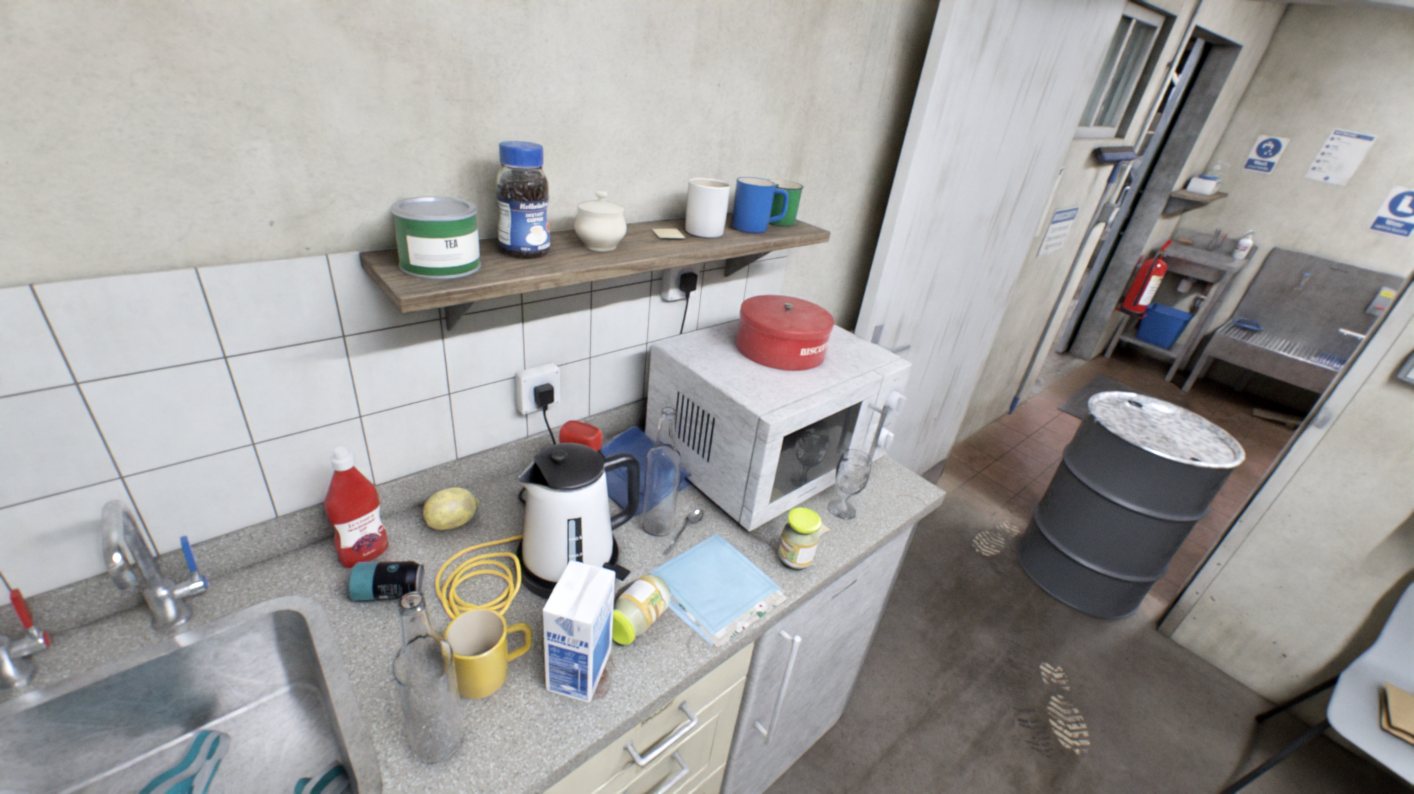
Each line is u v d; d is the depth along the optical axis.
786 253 1.547
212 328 0.811
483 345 1.092
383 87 0.824
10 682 0.765
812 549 1.073
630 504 1.075
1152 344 4.330
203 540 0.923
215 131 0.732
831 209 1.602
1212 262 3.912
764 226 1.222
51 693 0.770
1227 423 3.806
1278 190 3.899
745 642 0.983
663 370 1.249
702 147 1.229
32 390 0.720
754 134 1.306
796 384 1.166
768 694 1.233
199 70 0.699
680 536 1.139
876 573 1.349
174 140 0.712
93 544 0.831
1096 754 1.800
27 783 0.777
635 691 0.865
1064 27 1.693
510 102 0.943
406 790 0.722
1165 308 4.378
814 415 1.124
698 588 1.038
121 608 0.881
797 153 1.421
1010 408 3.410
